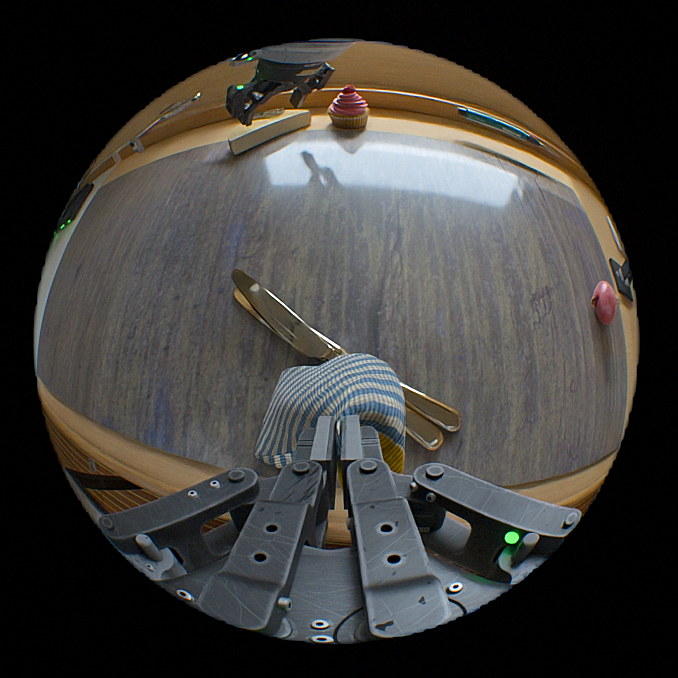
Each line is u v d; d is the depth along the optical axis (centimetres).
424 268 27.4
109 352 26.6
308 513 5.8
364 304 26.5
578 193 32.9
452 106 34.9
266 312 25.0
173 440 23.3
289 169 33.4
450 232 28.8
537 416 22.1
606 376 22.2
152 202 34.3
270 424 20.0
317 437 10.3
